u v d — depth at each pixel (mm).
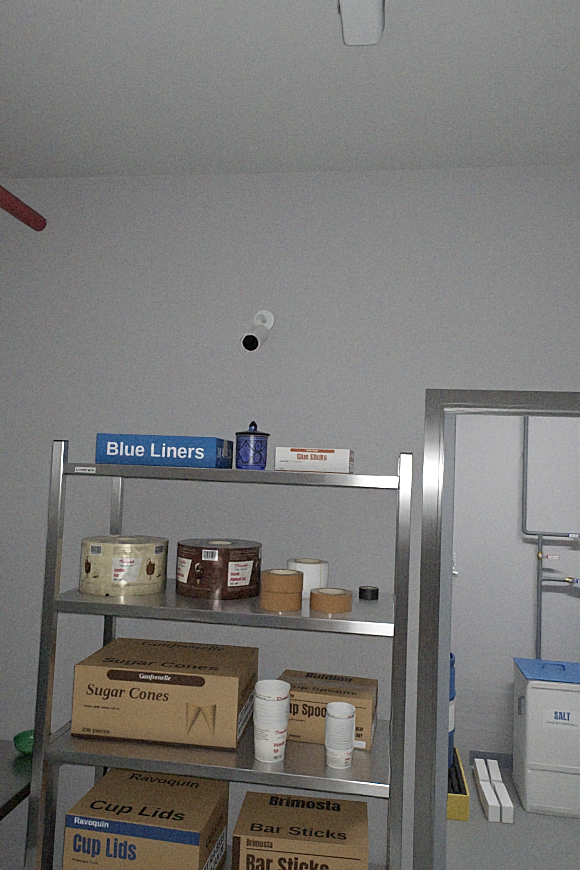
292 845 1861
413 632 2150
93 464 1858
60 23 1577
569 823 3628
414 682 2140
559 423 4317
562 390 2129
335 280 2257
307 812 2011
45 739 1833
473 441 4387
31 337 2405
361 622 1727
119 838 1889
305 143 2095
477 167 2212
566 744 3711
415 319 2210
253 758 1812
